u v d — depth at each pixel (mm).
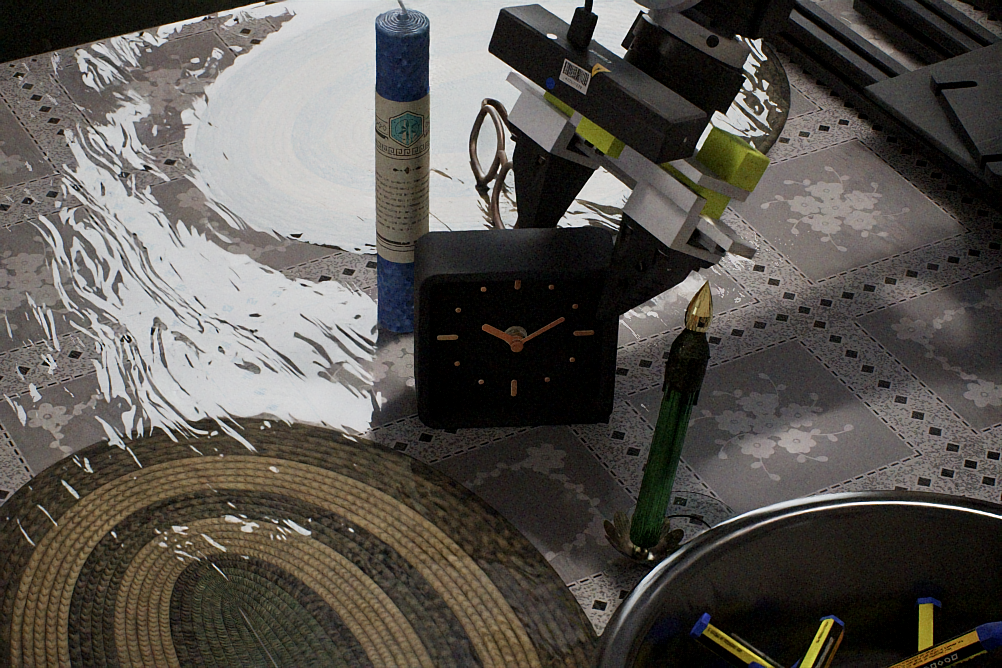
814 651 1122
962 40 1666
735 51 1283
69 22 1817
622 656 1093
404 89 1345
